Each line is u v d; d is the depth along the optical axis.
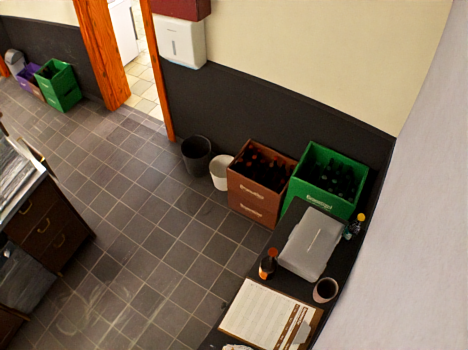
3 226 1.393
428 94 0.969
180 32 1.643
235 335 1.002
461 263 0.294
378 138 1.585
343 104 1.570
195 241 2.297
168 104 2.481
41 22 2.618
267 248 1.197
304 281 1.114
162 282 2.114
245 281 1.118
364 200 1.872
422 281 0.397
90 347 1.802
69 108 3.173
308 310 1.044
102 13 2.343
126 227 2.363
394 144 1.476
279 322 1.024
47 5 2.336
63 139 2.920
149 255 2.231
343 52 1.343
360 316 0.639
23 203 1.517
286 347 0.968
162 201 2.496
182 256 2.230
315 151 1.896
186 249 2.261
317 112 1.717
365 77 1.370
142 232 2.339
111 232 2.336
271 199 2.019
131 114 3.078
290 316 1.035
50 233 1.817
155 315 1.974
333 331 0.815
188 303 2.028
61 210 1.847
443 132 0.617
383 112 1.448
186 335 1.894
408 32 1.063
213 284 2.109
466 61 0.544
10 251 1.556
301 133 1.913
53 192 1.723
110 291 2.062
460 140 0.473
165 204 2.479
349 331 0.652
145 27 1.921
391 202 0.966
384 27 1.120
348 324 0.701
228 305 1.071
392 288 0.528
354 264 1.113
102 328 1.894
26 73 3.498
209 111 2.266
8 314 1.600
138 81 3.389
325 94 1.593
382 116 1.469
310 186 1.689
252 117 2.059
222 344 0.986
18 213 1.502
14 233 1.513
